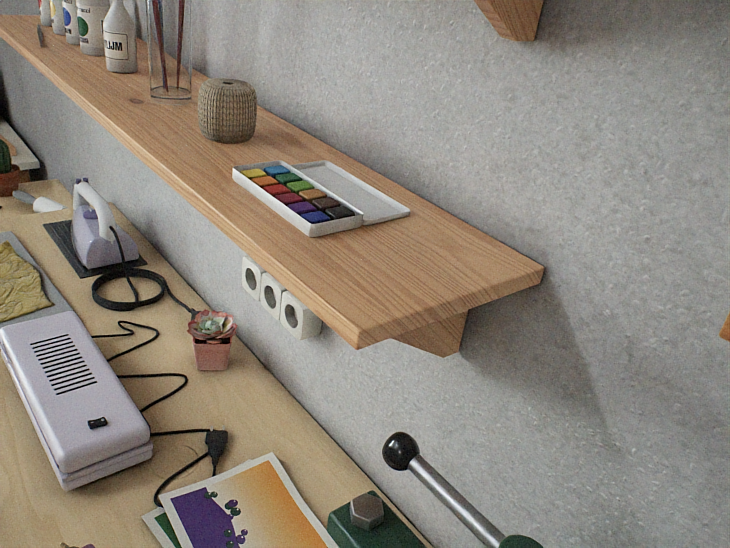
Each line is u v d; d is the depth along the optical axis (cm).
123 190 164.1
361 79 80.3
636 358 58.6
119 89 98.4
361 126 82.4
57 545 83.1
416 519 92.7
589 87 56.3
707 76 48.5
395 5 72.7
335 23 81.9
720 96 48.1
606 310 60.0
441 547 89.4
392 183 78.4
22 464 93.6
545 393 68.2
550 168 61.3
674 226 53.1
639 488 61.5
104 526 86.4
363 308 52.8
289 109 94.8
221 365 116.8
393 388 89.9
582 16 55.3
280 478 95.8
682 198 52.0
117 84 100.7
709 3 47.3
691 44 48.9
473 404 77.5
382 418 93.8
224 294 128.6
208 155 78.8
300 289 55.6
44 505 88.1
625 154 55.0
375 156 81.6
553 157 60.8
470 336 75.3
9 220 156.7
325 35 84.0
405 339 68.6
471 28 65.0
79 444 88.6
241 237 62.3
